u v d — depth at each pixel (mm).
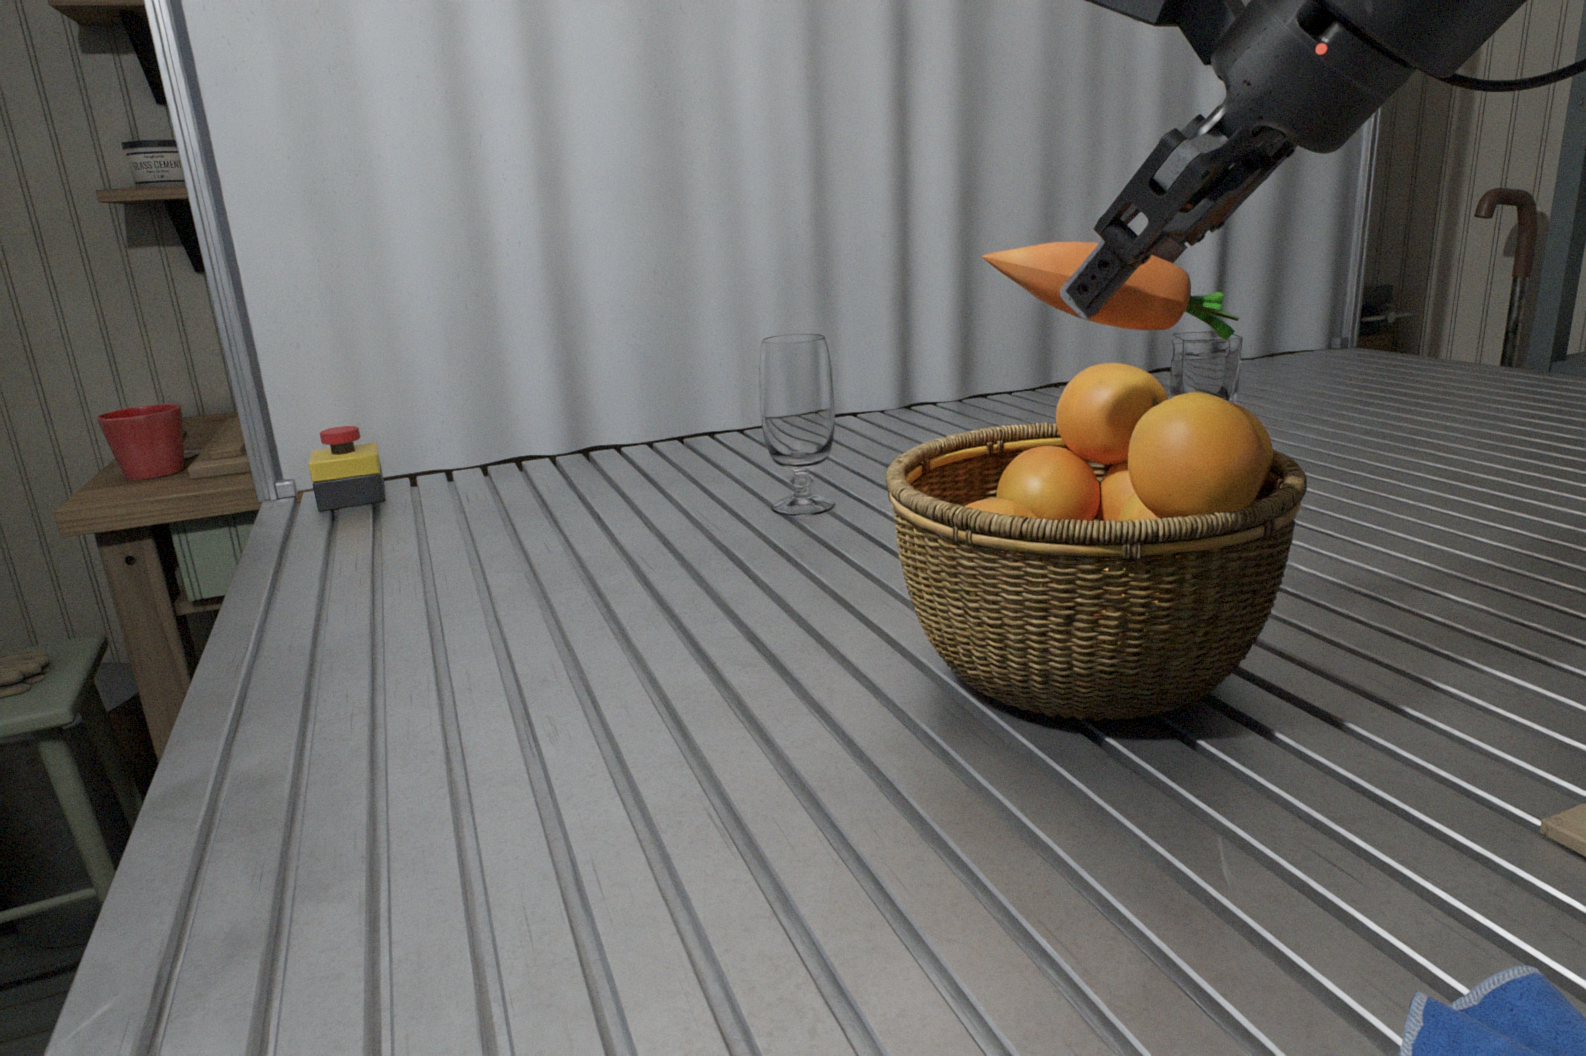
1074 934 419
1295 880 450
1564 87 1816
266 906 467
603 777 556
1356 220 1648
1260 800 501
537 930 441
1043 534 508
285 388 1163
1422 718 568
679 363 1328
